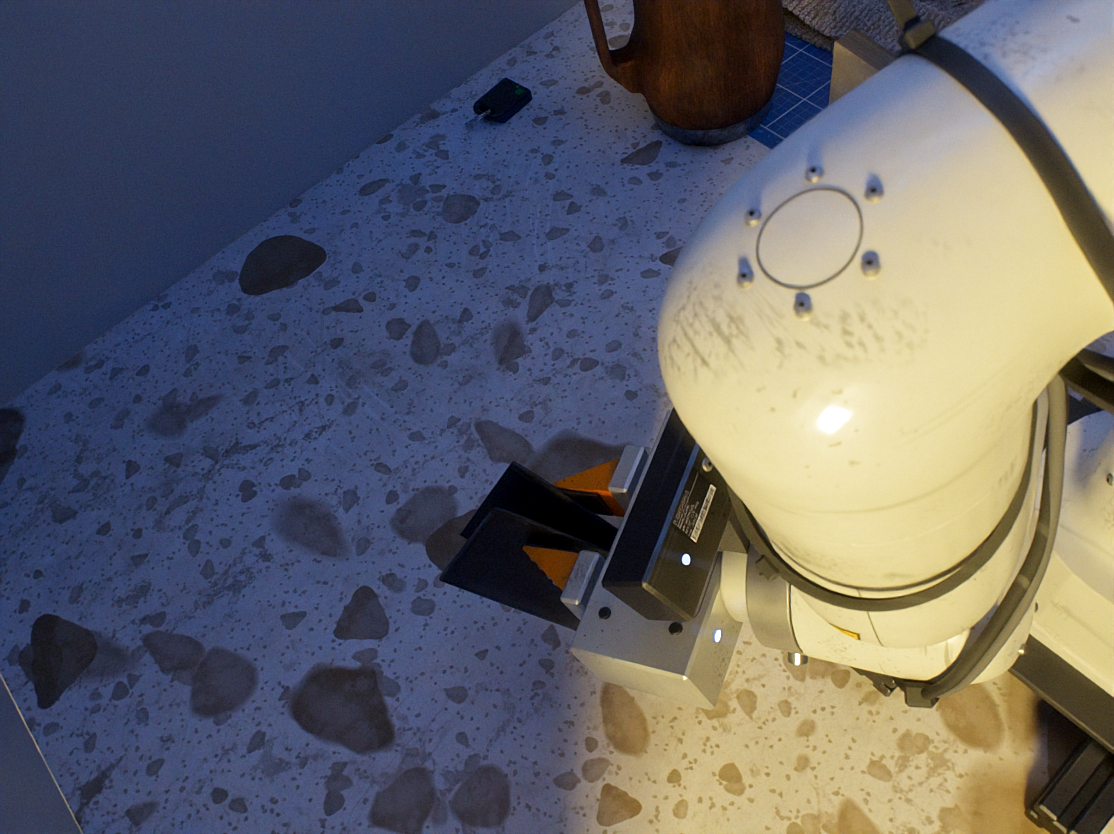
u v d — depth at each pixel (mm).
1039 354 172
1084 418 492
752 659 562
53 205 707
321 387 732
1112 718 478
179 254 809
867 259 164
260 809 560
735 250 182
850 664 387
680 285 193
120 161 723
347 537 654
